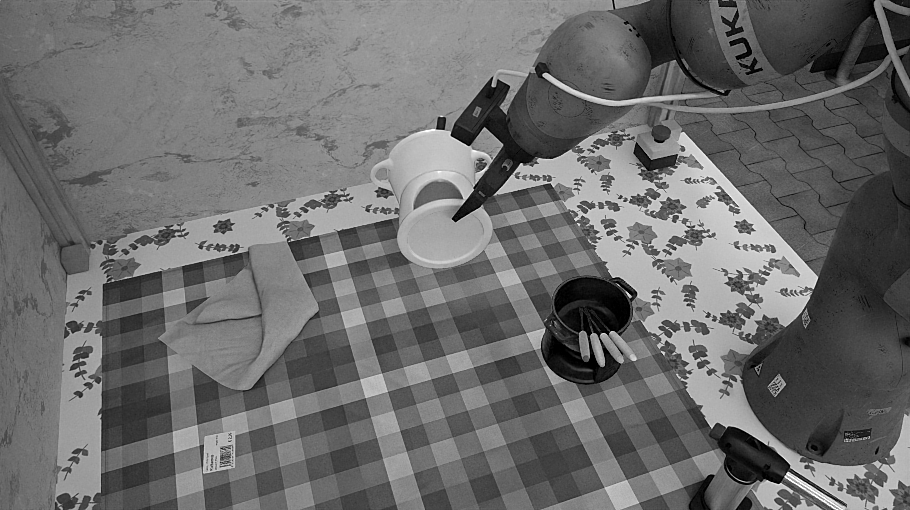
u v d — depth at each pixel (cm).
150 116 120.2
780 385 105.2
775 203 251.5
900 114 68.9
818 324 97.7
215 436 106.0
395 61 128.6
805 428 103.3
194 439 105.8
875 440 101.8
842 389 97.4
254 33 116.0
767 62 66.3
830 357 96.5
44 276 116.3
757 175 262.1
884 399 96.7
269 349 113.1
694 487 101.6
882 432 101.3
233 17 112.9
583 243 135.5
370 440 106.0
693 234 137.7
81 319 121.3
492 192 93.9
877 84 305.9
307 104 128.8
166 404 109.9
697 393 112.6
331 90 128.4
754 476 88.9
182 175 130.6
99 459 103.4
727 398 112.0
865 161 268.8
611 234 137.4
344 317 122.2
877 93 301.1
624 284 112.7
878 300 93.6
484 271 130.1
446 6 124.2
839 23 63.8
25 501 89.9
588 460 104.3
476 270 130.3
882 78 309.3
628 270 130.9
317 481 101.4
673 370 115.6
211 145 128.2
